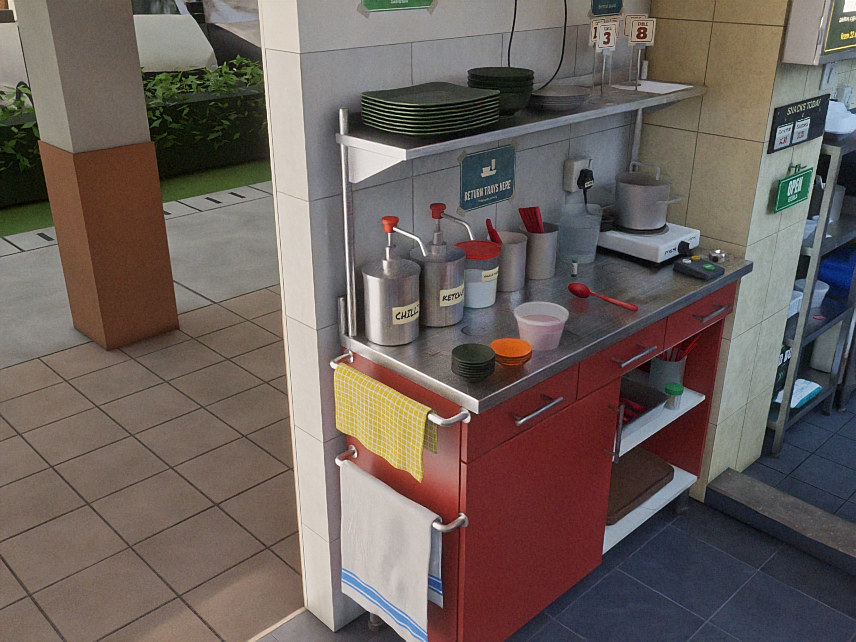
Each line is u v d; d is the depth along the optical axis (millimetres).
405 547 1884
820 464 3006
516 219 2284
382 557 1953
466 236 2160
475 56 1988
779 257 2617
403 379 1813
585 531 2215
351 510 2004
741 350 2628
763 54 2232
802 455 3058
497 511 1880
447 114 1650
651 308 2064
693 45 2363
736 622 2307
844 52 2246
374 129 1768
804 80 2358
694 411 2633
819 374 3375
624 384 2554
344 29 1705
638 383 2520
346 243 1823
